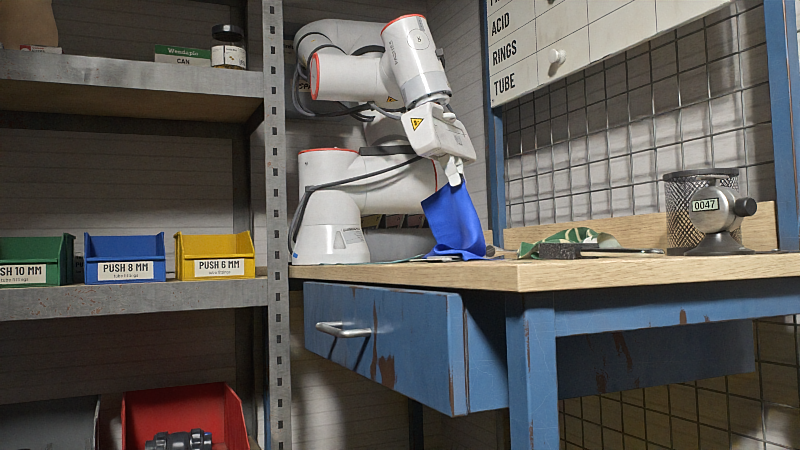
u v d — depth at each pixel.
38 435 1.265
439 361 0.576
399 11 1.711
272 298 1.120
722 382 0.878
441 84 0.977
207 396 1.398
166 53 1.312
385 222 1.274
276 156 1.139
